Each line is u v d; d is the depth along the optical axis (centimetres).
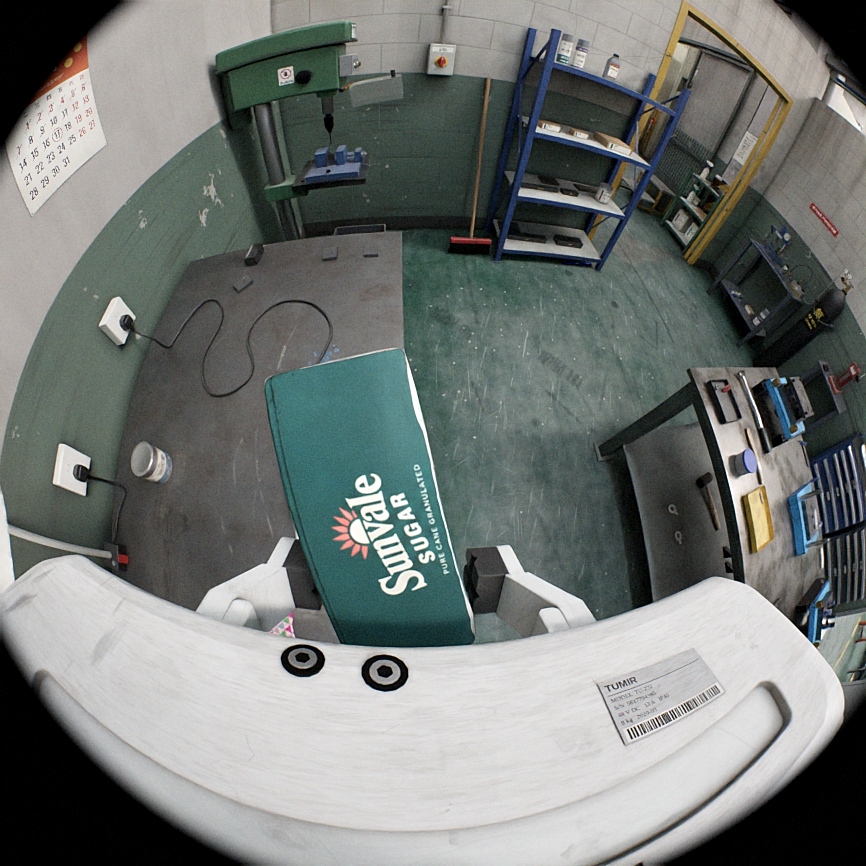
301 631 39.6
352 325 68.4
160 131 40.6
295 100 113.2
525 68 109.5
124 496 41.9
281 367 61.8
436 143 159.0
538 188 168.9
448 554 7.5
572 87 120.9
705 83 148.8
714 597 5.1
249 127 91.7
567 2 65.2
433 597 7.2
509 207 169.4
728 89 127.4
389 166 170.1
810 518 57.9
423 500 7.6
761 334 196.4
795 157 99.2
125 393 51.1
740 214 189.8
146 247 53.4
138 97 23.8
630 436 126.3
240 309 67.9
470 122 146.9
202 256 84.1
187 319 64.5
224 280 72.2
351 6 66.0
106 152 24.5
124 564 35.0
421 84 120.7
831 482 100.9
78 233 26.4
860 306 85.1
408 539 7.3
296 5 55.1
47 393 24.2
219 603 5.0
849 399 107.6
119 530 38.5
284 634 38.3
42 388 22.7
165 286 65.8
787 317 168.7
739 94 118.3
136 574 35.6
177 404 54.5
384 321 69.8
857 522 67.4
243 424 55.0
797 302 157.1
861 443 87.7
